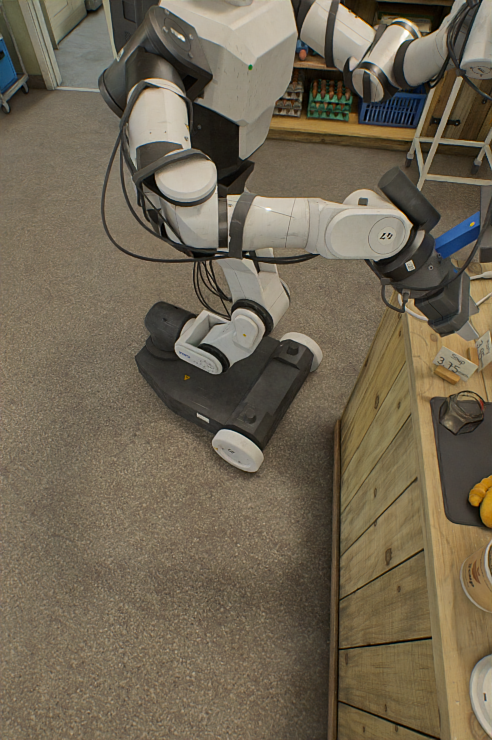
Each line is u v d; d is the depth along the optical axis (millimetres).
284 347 1719
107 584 1418
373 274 2272
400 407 954
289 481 1628
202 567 1453
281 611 1381
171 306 1648
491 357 780
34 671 1279
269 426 1554
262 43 731
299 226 560
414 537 778
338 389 1863
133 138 585
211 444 1709
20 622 1351
